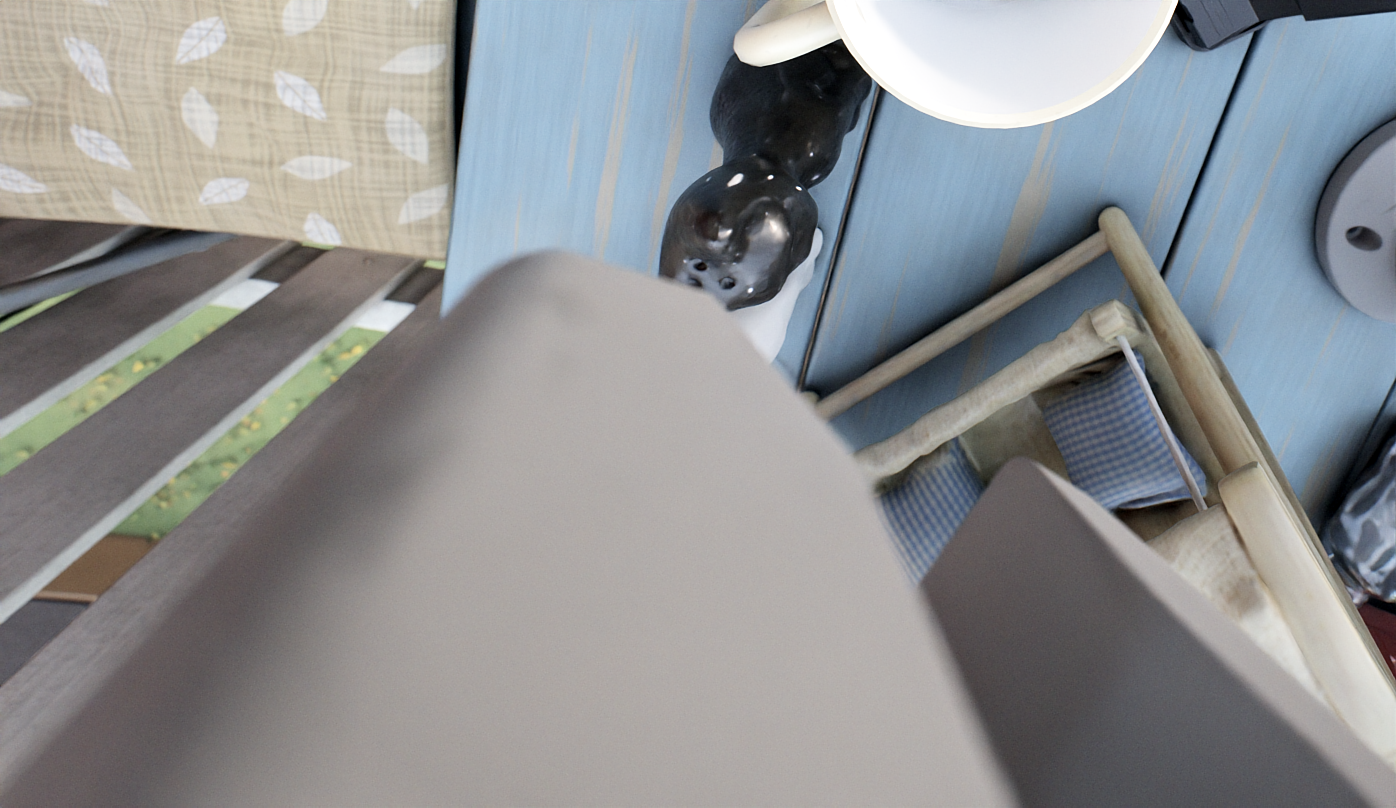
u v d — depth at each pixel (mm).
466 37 469
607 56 226
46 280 433
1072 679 55
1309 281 289
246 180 434
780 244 139
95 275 450
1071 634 58
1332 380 306
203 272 731
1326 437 314
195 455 583
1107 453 216
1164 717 50
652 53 227
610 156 235
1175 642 52
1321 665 135
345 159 437
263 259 774
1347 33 260
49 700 425
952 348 274
